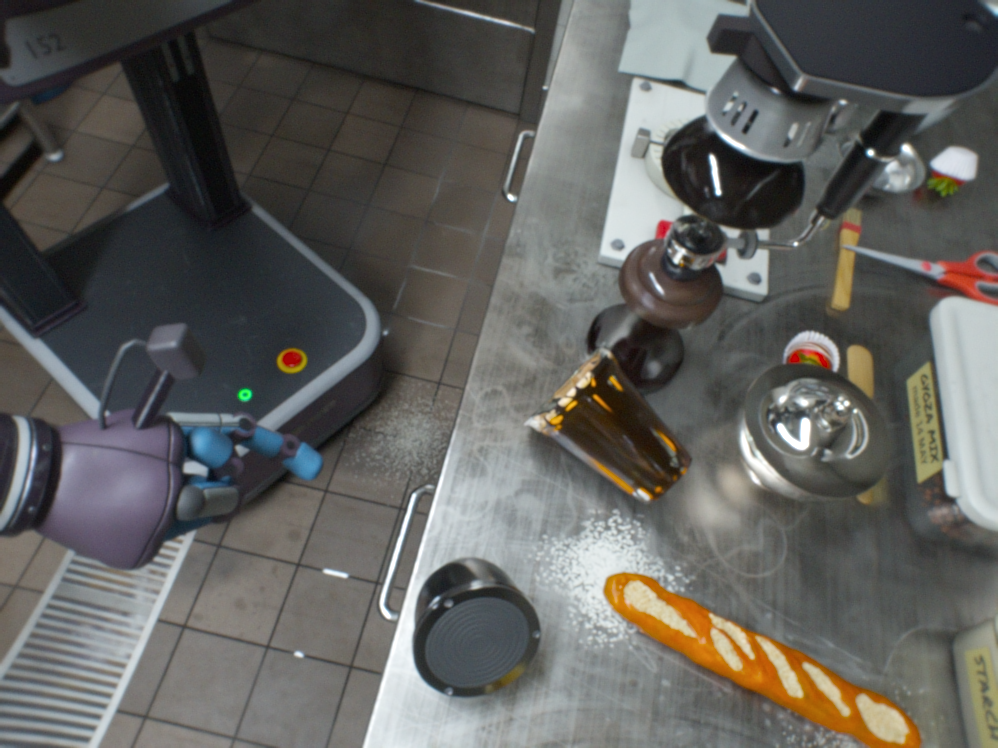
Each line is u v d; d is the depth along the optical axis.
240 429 0.436
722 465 0.594
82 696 1.128
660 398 0.618
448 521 0.536
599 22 0.877
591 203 0.723
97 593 1.204
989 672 0.497
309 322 1.238
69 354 1.144
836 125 0.821
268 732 1.141
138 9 0.651
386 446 1.413
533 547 0.535
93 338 1.164
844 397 0.513
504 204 1.783
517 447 0.575
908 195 0.800
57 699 1.122
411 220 1.713
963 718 0.517
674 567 0.544
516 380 0.606
